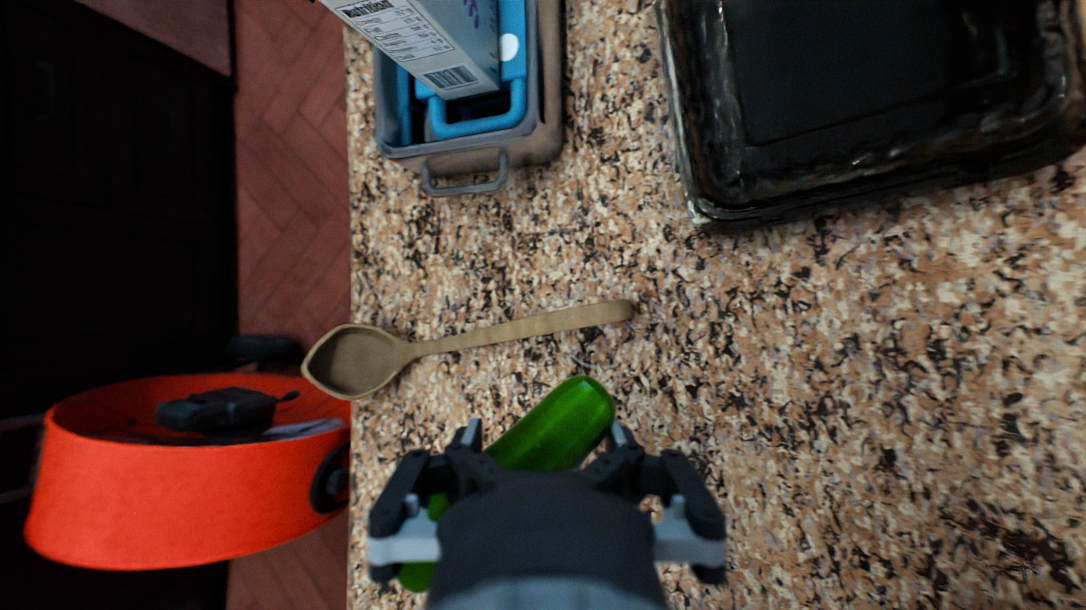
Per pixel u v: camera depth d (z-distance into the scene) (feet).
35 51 4.539
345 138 5.677
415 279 1.705
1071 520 1.093
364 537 1.752
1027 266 1.122
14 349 4.308
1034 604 1.112
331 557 5.587
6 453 4.271
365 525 1.752
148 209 5.214
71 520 3.240
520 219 1.562
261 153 6.142
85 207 4.756
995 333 1.136
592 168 1.477
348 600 1.777
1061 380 1.100
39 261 4.465
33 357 4.407
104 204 4.884
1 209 4.275
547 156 1.465
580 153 1.493
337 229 5.696
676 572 1.365
